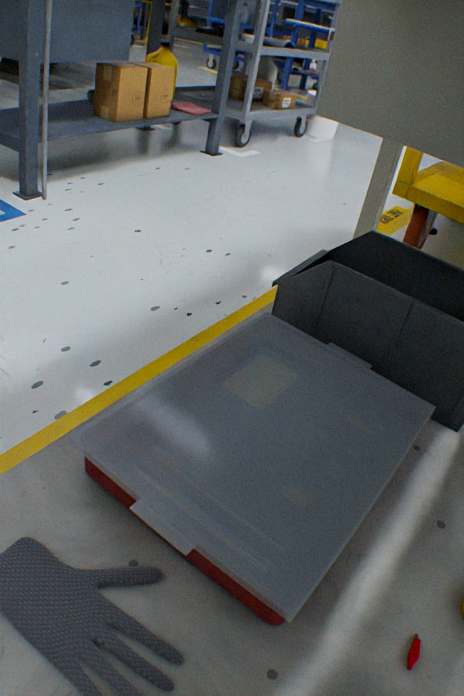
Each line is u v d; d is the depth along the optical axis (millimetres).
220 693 439
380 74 841
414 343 786
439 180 1773
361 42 836
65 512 571
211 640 481
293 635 498
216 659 466
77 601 479
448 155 830
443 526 644
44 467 616
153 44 2444
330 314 853
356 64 858
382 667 480
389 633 512
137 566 527
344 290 820
